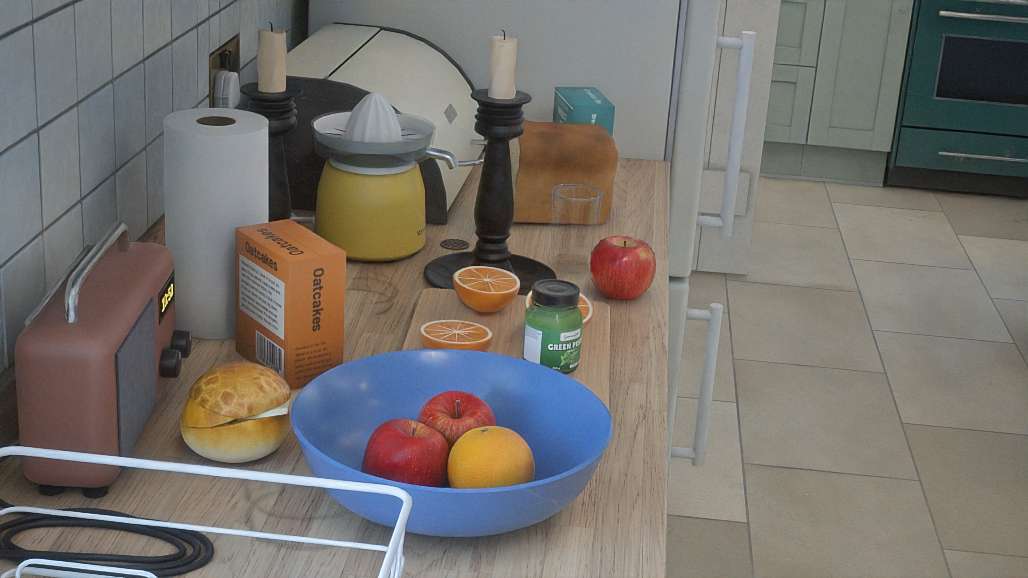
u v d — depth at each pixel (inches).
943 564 120.99
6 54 52.29
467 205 84.20
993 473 136.52
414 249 75.12
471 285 66.29
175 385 60.32
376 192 73.13
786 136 216.30
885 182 222.28
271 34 67.12
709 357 101.80
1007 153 213.35
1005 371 158.73
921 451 139.82
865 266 186.99
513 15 93.68
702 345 160.23
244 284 61.99
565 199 81.23
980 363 160.34
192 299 64.25
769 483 132.11
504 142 70.44
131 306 52.48
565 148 80.11
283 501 52.24
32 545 48.55
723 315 168.65
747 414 144.98
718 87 172.79
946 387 153.88
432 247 77.40
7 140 53.07
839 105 214.29
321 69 81.22
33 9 54.32
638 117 95.14
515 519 48.29
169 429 56.73
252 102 68.26
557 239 79.78
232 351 63.75
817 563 119.97
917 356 161.06
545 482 47.76
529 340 61.09
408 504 42.69
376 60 85.22
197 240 63.23
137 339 52.41
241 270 62.00
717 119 174.11
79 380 49.40
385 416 55.88
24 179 54.92
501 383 56.63
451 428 52.56
